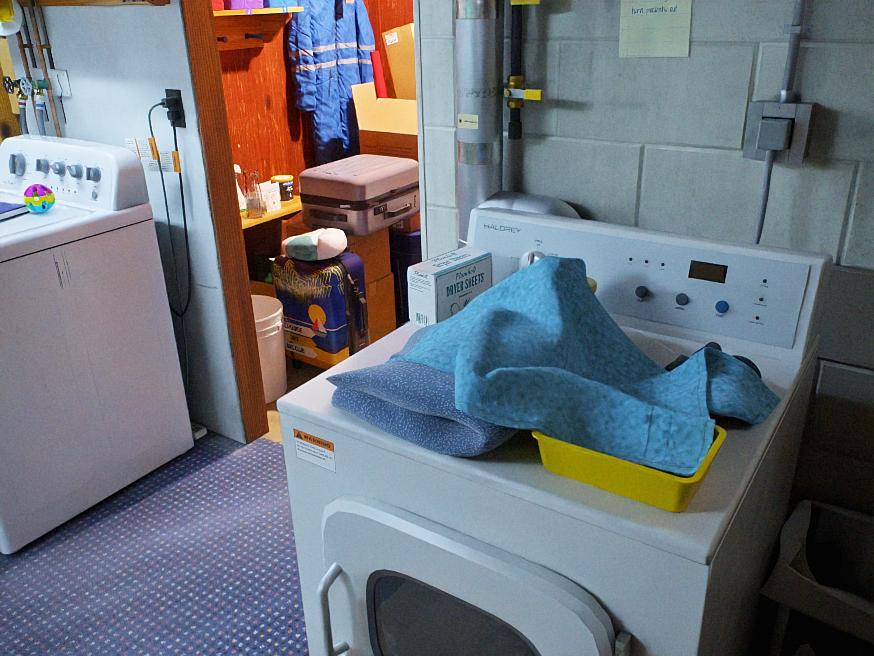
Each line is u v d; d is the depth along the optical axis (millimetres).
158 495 2524
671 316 1389
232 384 2711
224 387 2745
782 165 1458
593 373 1205
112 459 2474
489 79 1630
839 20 1326
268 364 3015
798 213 1471
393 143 3581
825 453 1607
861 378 1513
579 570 993
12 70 2941
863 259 1436
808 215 1463
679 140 1547
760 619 1553
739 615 1225
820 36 1350
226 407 2782
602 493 973
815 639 1418
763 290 1299
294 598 2078
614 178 1652
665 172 1587
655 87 1538
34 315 2157
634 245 1411
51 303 2191
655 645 966
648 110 1561
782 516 1493
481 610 1088
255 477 2603
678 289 1377
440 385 1061
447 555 1073
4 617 2044
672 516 927
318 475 1235
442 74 1799
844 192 1415
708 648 1003
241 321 2641
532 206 1673
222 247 2503
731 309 1331
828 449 1601
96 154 2334
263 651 1914
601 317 1284
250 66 3493
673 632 943
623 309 1437
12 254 2070
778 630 1461
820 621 1384
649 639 968
